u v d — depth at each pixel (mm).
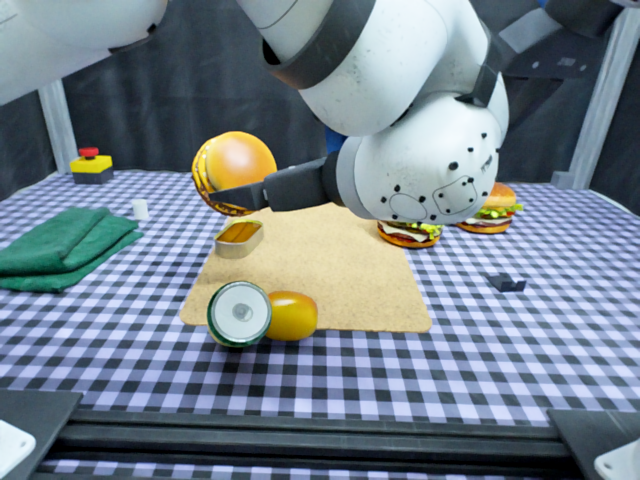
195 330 516
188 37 982
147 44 991
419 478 348
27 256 592
